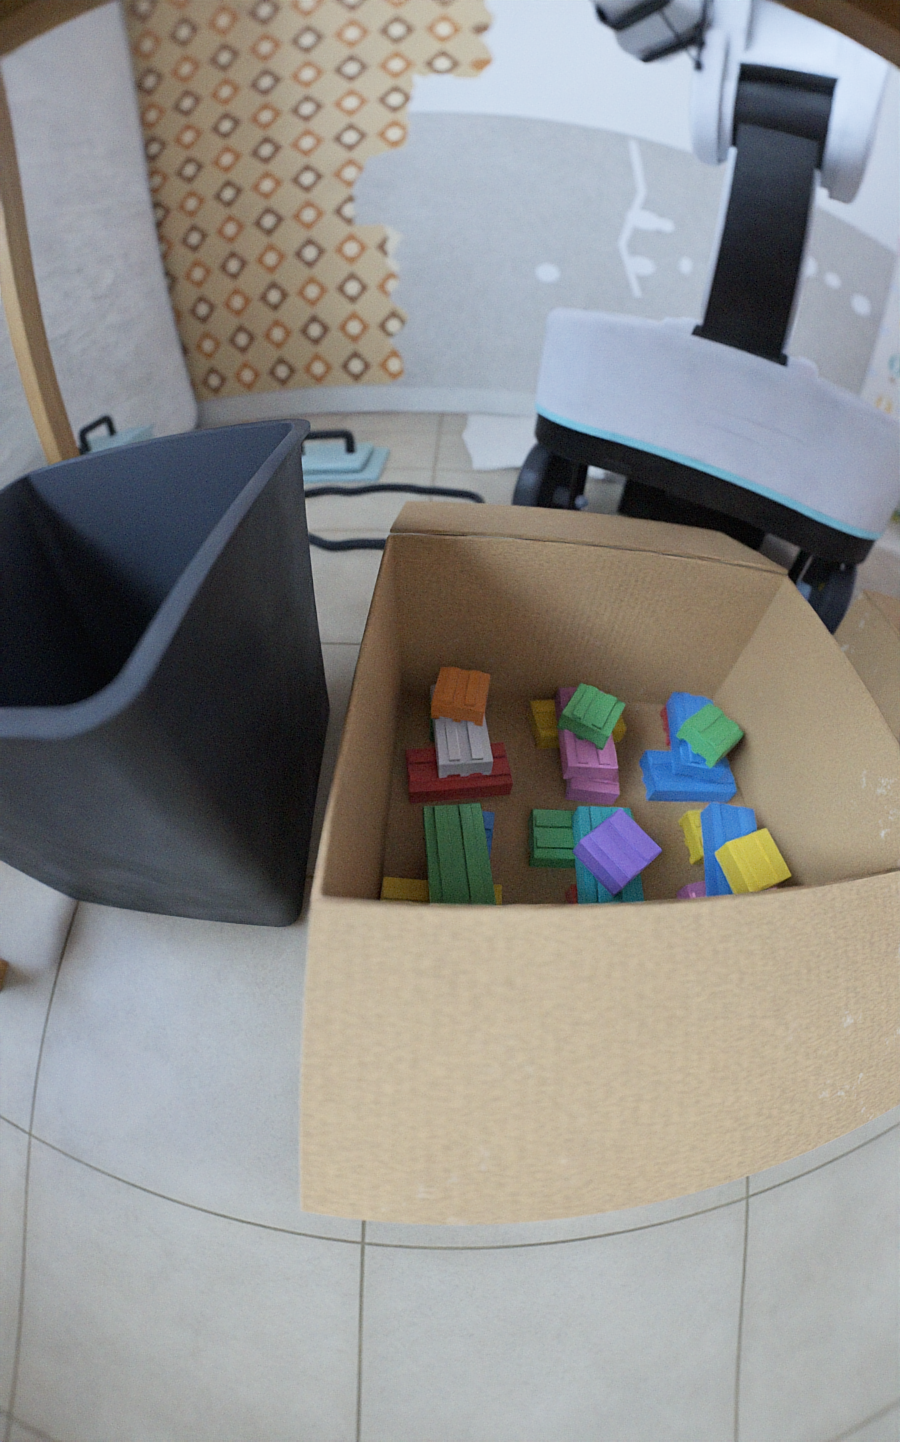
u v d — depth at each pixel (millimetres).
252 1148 235
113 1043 270
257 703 252
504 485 911
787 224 241
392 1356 119
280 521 269
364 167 696
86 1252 133
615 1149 132
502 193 764
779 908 173
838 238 614
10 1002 268
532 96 496
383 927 173
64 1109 220
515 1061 150
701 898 183
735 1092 139
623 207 752
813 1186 182
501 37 340
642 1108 139
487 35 337
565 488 662
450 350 1152
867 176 394
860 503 360
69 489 300
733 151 211
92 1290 109
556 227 834
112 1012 287
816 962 161
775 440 373
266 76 403
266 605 258
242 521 188
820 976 158
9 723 110
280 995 317
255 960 333
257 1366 97
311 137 598
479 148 651
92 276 600
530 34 325
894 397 972
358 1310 149
